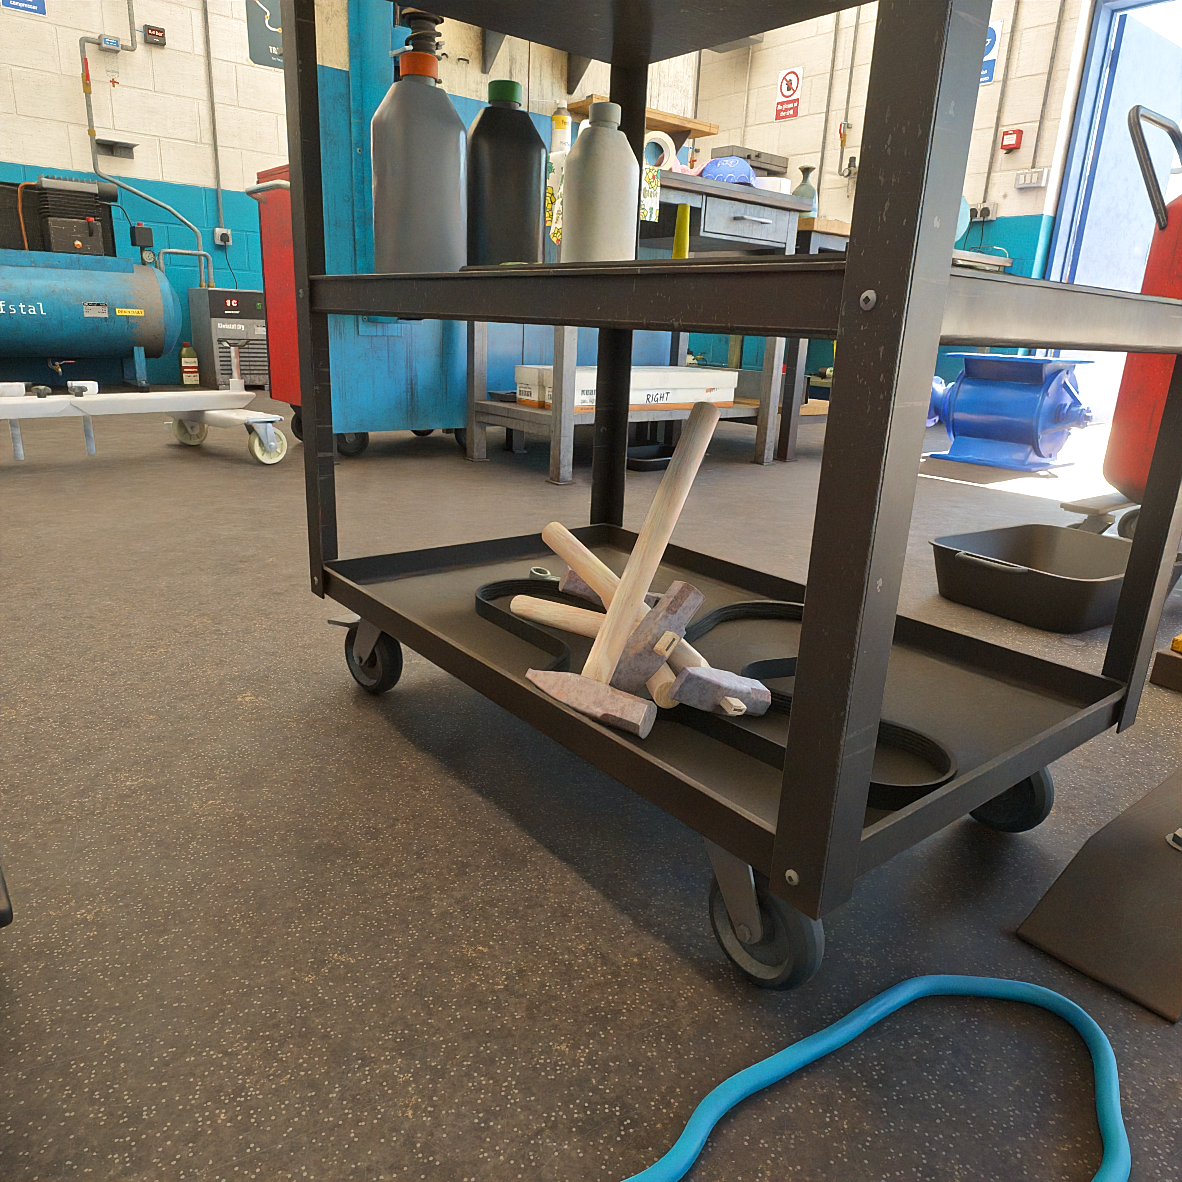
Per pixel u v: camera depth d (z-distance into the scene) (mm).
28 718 1012
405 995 627
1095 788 965
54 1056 563
